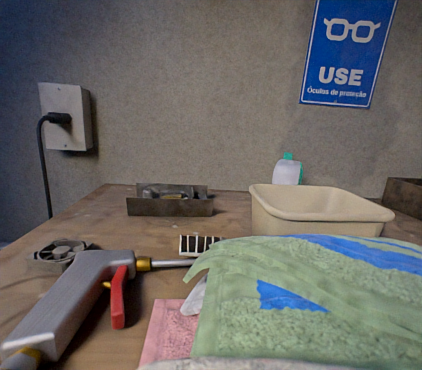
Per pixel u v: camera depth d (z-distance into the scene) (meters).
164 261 0.211
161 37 0.417
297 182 0.335
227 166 0.489
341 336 0.099
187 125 0.463
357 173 0.504
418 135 0.484
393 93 0.458
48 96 0.403
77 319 0.147
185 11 0.407
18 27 0.406
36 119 0.449
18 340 0.122
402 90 0.457
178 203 0.331
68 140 0.425
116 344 0.145
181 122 0.461
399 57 0.440
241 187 0.503
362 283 0.113
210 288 0.134
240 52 0.428
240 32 0.419
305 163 0.493
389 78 0.450
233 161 0.487
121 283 0.174
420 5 0.418
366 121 0.472
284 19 0.415
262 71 0.439
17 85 0.431
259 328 0.104
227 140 0.474
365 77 0.445
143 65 0.429
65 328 0.135
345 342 0.096
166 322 0.158
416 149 0.493
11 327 0.152
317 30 0.420
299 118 0.466
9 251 0.232
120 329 0.155
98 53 0.421
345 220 0.203
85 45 0.416
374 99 0.460
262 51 0.429
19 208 0.500
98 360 0.135
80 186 0.490
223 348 0.100
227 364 0.073
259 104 0.456
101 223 0.305
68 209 0.341
